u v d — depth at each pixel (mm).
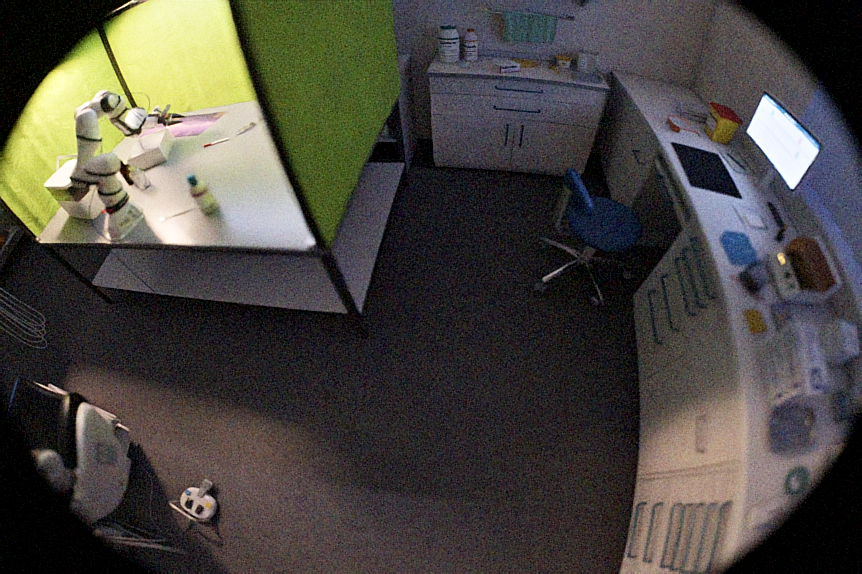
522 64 1907
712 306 1042
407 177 2426
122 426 1384
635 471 1373
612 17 1574
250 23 510
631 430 1497
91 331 1868
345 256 1856
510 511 1317
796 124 869
